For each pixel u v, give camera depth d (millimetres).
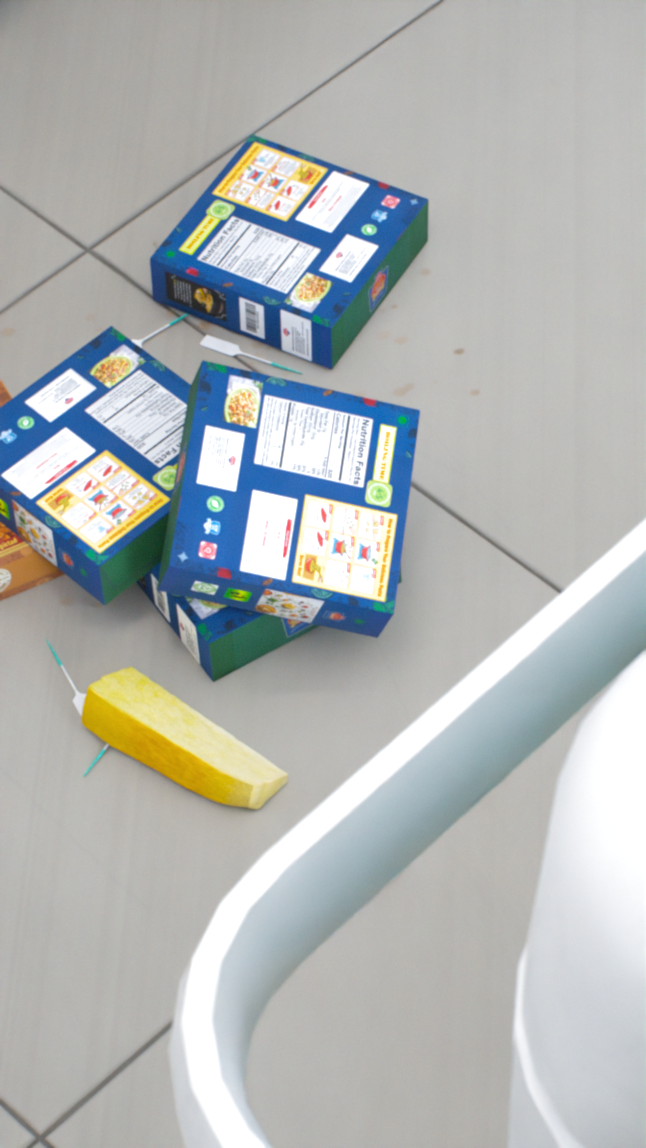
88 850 1744
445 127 2099
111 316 1994
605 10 2170
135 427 1835
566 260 2022
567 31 2157
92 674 1819
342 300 1948
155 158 2082
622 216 2047
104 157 2083
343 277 1960
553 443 1926
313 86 2125
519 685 508
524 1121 405
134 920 1715
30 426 1837
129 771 1777
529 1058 399
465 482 1907
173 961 1699
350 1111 1642
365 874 496
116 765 1779
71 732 1794
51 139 2094
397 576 1777
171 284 1979
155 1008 1681
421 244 2024
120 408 1845
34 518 1800
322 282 1958
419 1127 1636
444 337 1981
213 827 1753
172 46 2150
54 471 1816
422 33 2157
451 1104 1644
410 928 1711
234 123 2103
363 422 1807
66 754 1784
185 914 1718
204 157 2083
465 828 1751
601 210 2050
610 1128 378
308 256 1972
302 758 1781
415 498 1899
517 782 1770
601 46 2148
